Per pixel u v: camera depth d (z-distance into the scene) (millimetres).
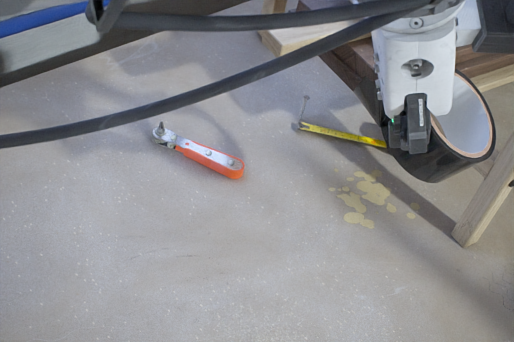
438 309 782
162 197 816
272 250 794
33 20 1011
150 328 698
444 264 829
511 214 908
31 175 801
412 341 747
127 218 785
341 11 284
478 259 845
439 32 444
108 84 929
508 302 808
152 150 863
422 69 475
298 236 815
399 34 448
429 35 444
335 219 844
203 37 1039
